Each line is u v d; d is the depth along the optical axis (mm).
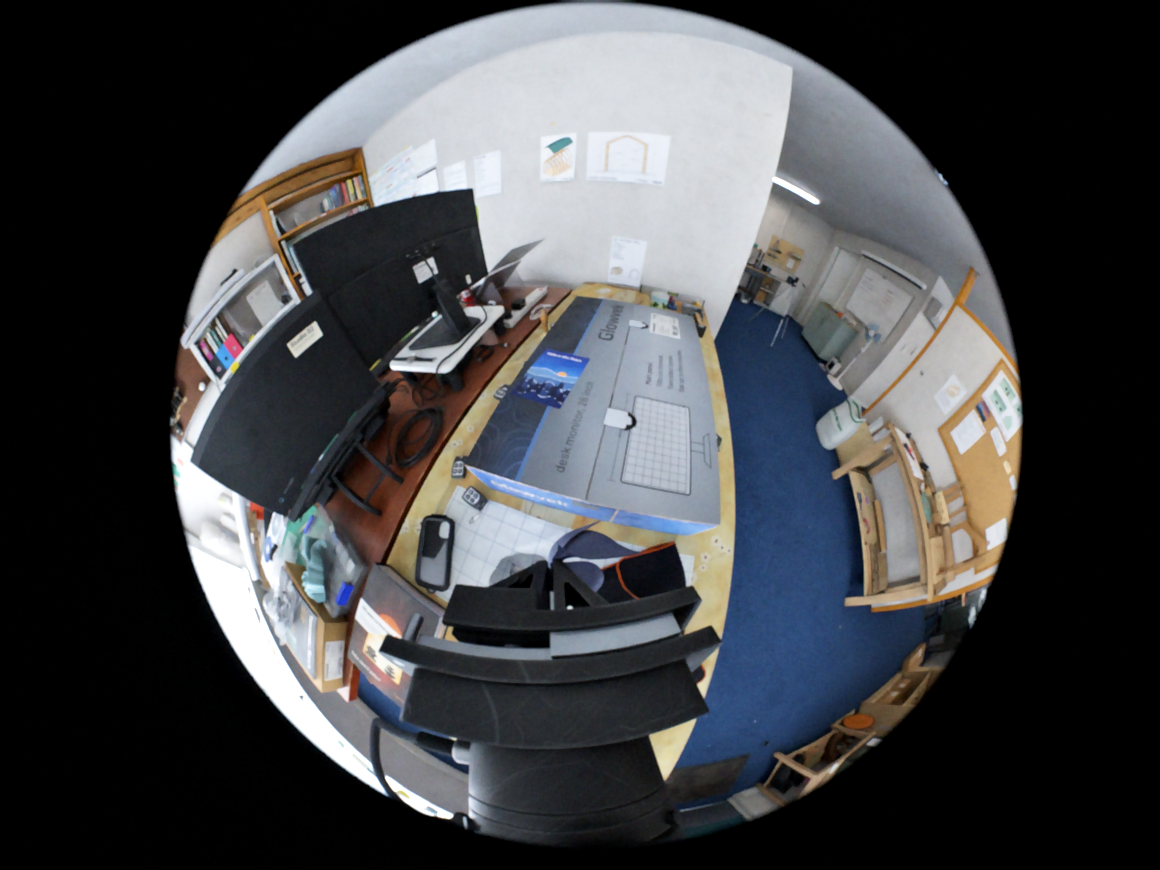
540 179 725
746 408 1662
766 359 2187
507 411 423
